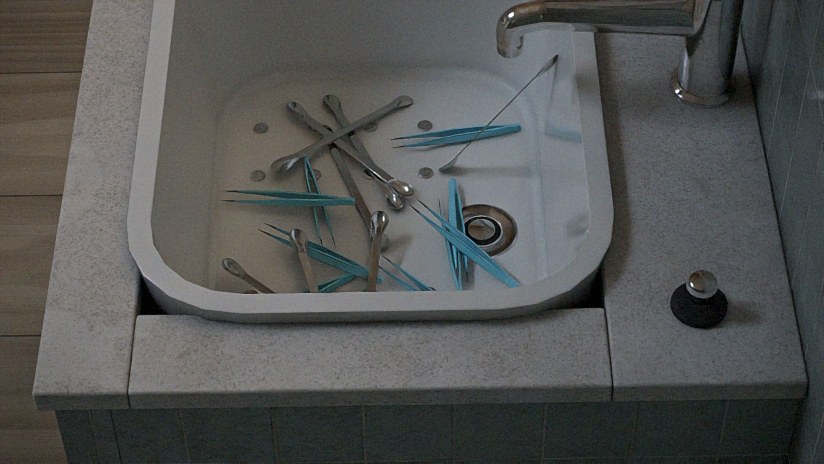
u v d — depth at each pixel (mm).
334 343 1327
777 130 1402
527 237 1621
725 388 1303
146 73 1496
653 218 1404
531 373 1307
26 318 1813
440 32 1732
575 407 1334
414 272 1596
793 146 1344
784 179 1378
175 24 1549
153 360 1319
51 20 2103
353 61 1754
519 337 1329
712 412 1340
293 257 1609
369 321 1340
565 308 1360
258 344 1328
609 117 1476
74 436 1354
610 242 1371
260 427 1348
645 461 1384
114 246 1392
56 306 1353
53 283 1368
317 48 1743
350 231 1628
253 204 1651
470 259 1605
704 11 1416
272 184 1667
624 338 1327
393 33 1733
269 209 1646
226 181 1670
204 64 1667
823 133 1245
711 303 1337
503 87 1744
